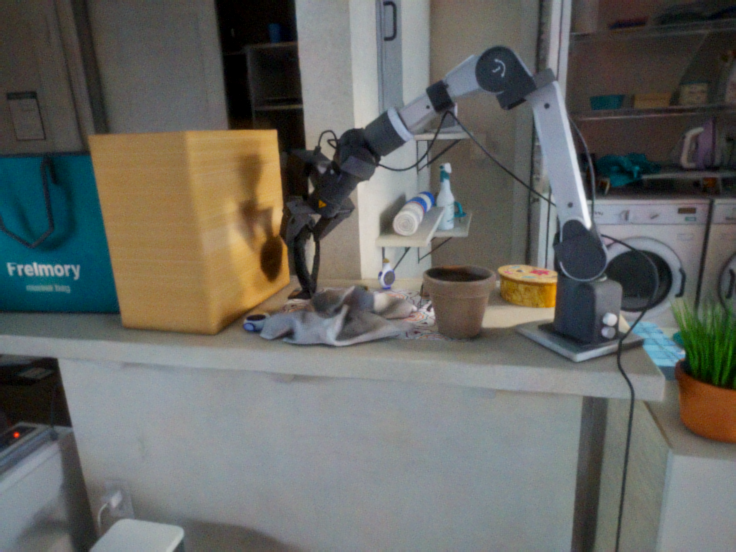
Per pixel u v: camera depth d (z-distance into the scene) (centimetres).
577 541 156.8
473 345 77.0
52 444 137.8
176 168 78.6
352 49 102.0
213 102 265.0
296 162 89.7
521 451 104.9
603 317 71.8
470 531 113.1
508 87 68.1
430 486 112.3
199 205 79.8
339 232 112.3
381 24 124.8
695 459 65.5
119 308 97.5
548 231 213.8
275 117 315.8
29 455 133.5
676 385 83.0
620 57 305.8
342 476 116.9
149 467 129.8
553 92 68.0
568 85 316.0
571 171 69.8
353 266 113.8
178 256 83.0
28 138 292.4
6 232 94.3
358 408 110.9
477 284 74.3
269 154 101.7
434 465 110.5
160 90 269.8
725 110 301.3
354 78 104.0
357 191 108.9
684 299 266.0
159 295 86.2
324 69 103.4
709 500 66.6
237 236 91.1
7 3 272.7
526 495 107.4
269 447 119.4
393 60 139.4
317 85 104.6
